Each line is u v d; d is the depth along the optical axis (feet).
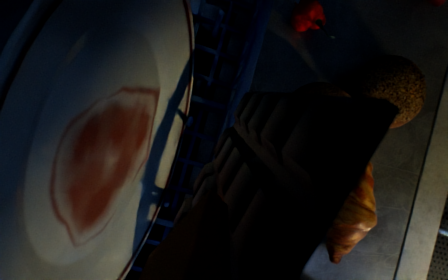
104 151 0.974
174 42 1.187
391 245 1.663
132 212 1.268
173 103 1.347
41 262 0.823
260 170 0.262
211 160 1.478
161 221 1.432
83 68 0.787
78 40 0.719
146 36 1.038
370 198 1.544
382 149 1.665
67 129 0.785
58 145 0.774
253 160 0.298
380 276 1.654
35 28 0.556
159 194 1.420
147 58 1.087
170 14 1.085
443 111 1.715
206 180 0.451
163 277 0.183
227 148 0.421
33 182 0.726
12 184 0.639
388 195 1.665
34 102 0.636
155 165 1.357
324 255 1.621
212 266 0.175
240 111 0.481
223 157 0.414
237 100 1.248
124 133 1.064
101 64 0.852
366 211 1.516
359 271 1.641
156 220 1.430
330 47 1.639
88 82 0.820
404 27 1.688
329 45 1.638
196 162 1.513
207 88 1.525
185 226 0.218
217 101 1.567
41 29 0.574
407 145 1.681
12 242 0.680
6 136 0.576
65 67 0.724
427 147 1.708
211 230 0.197
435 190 1.704
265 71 1.597
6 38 0.770
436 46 1.708
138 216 1.305
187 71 1.348
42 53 0.604
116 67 0.924
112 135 0.994
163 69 1.209
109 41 0.859
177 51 1.230
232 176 0.325
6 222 0.645
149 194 1.355
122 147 1.076
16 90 0.564
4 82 0.524
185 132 1.508
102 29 0.812
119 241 1.205
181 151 2.396
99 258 1.100
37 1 0.543
